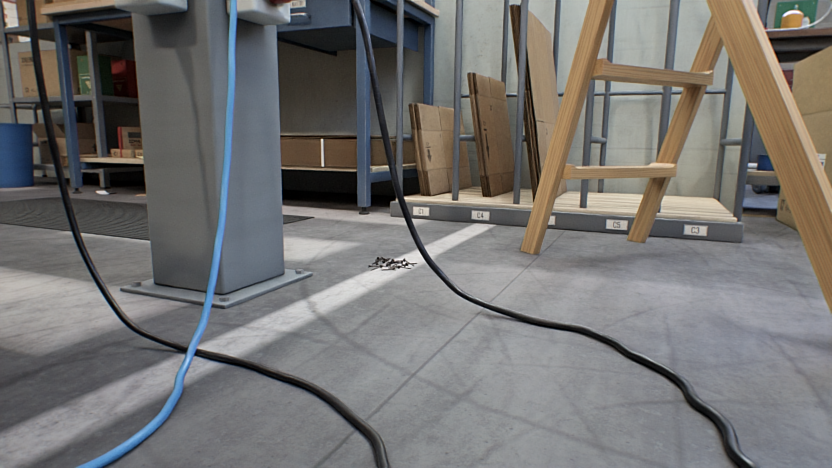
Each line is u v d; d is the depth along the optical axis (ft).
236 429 1.753
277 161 3.496
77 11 8.192
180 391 1.959
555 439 1.722
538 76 6.423
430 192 6.897
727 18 2.811
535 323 2.792
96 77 9.525
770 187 10.923
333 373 2.188
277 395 1.991
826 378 2.201
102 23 9.034
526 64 6.014
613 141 7.733
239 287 3.265
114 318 2.810
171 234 3.232
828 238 2.465
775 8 16.291
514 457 1.620
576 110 4.012
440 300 3.215
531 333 2.679
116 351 2.376
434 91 8.663
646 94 7.295
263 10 2.954
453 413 1.879
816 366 2.320
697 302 3.242
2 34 10.271
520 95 5.946
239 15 2.976
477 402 1.961
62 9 8.223
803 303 3.251
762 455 1.646
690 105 4.584
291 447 1.655
